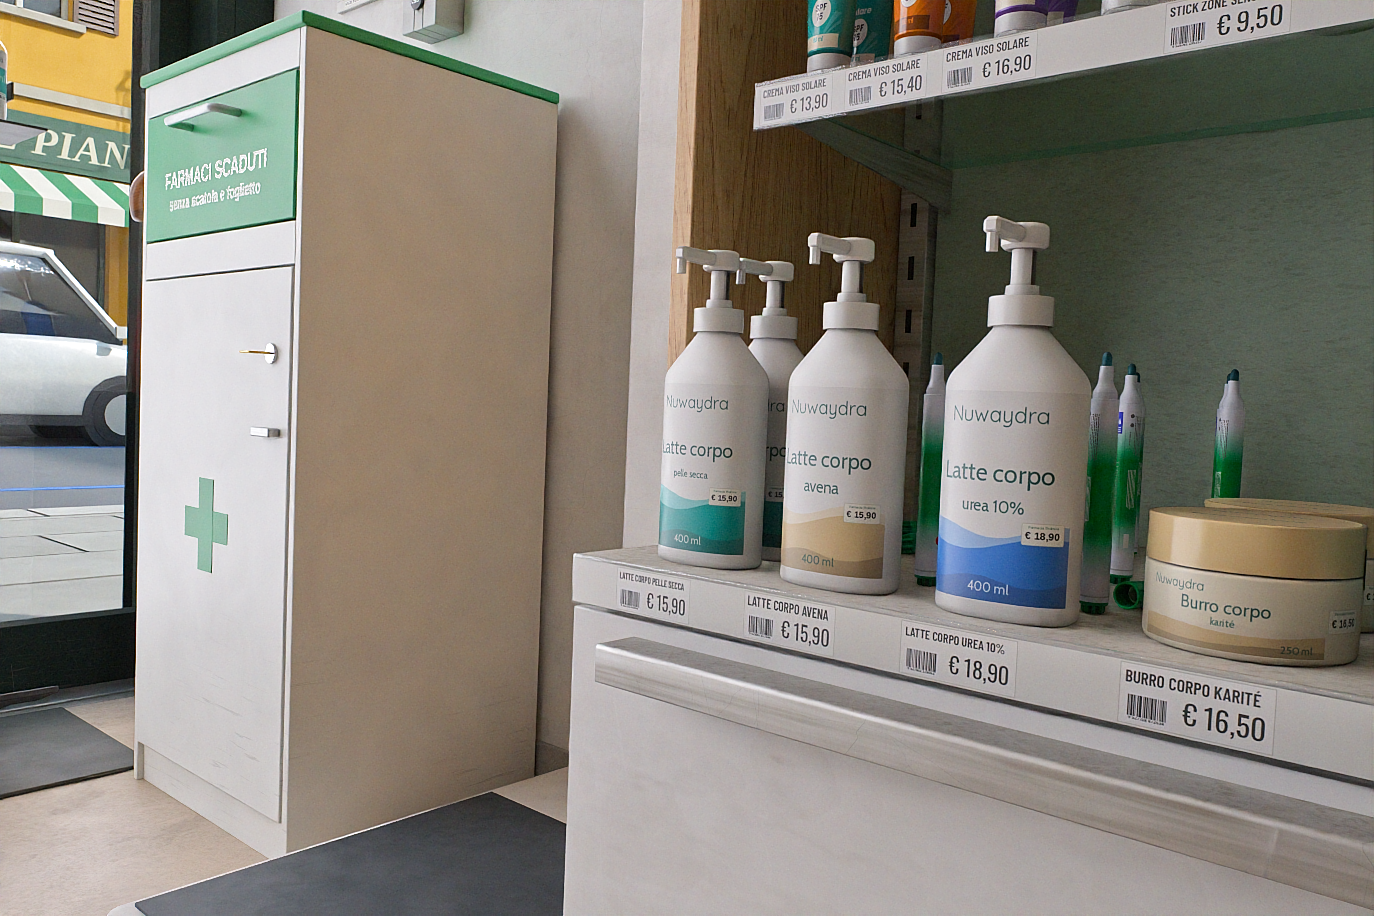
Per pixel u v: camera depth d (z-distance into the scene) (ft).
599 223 4.365
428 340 4.050
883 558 1.977
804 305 2.977
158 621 4.408
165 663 4.366
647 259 3.694
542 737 4.621
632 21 4.233
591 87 4.391
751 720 1.892
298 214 3.648
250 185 3.857
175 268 4.293
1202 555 1.579
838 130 2.783
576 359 4.462
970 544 1.804
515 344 4.369
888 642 1.812
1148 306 2.883
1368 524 1.787
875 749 1.724
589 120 4.400
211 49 4.027
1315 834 1.312
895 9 2.411
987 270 3.189
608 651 2.131
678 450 2.265
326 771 3.835
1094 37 2.017
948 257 3.274
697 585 2.095
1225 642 1.556
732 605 2.037
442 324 4.094
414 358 4.008
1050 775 1.532
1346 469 2.580
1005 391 1.760
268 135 3.769
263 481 3.810
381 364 3.903
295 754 3.739
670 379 2.290
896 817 1.826
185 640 4.240
